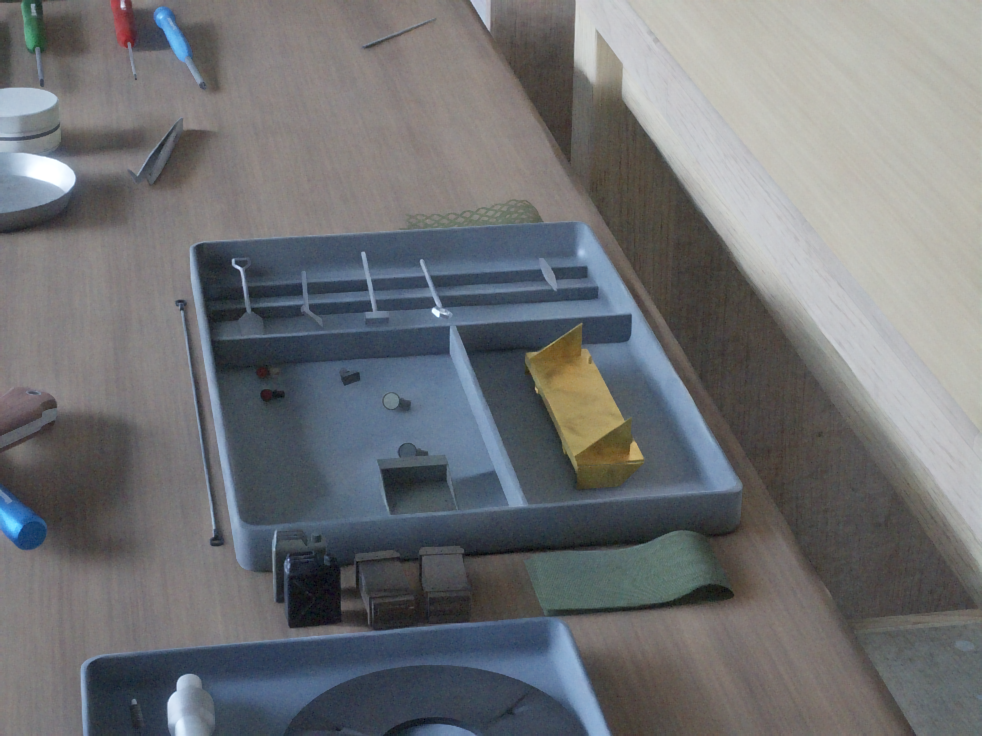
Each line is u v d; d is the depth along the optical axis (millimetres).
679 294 1845
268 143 1356
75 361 1081
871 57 893
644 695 834
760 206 1054
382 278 1152
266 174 1309
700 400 1054
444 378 1064
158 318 1127
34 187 1282
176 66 1484
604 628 875
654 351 1058
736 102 1082
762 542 936
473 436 1011
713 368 1881
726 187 1108
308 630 870
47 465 987
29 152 1323
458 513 911
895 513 1977
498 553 925
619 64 1549
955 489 835
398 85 1457
